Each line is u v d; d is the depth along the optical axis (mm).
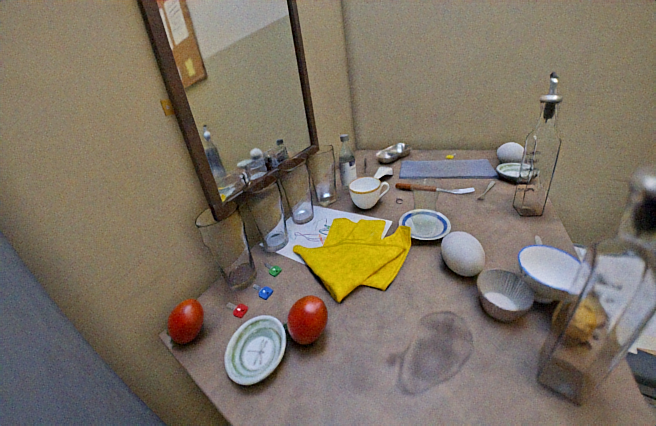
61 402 139
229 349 317
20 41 220
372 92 958
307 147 744
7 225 227
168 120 384
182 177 415
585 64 556
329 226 579
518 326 274
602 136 592
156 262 387
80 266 294
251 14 501
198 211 449
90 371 235
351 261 425
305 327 289
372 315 343
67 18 254
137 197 353
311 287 418
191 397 461
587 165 641
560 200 724
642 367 369
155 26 333
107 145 312
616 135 570
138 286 363
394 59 856
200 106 424
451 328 296
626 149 566
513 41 636
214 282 494
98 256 312
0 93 212
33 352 145
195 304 348
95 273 310
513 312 261
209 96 437
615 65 516
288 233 591
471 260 330
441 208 542
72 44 263
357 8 849
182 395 442
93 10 276
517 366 237
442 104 828
